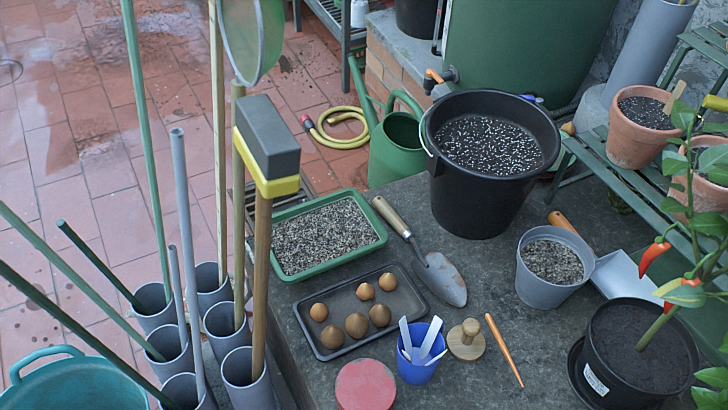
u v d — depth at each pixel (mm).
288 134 614
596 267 1148
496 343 1058
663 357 912
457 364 1029
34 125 1977
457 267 1168
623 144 1078
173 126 1991
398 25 1809
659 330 942
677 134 1024
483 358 1038
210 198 1778
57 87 2114
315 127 2007
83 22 2399
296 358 1044
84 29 2366
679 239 1015
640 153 1074
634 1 1472
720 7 1283
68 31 2353
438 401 984
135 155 1894
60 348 1126
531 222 1252
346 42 1966
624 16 1514
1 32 2335
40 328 1474
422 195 1296
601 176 1113
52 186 1794
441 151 1053
